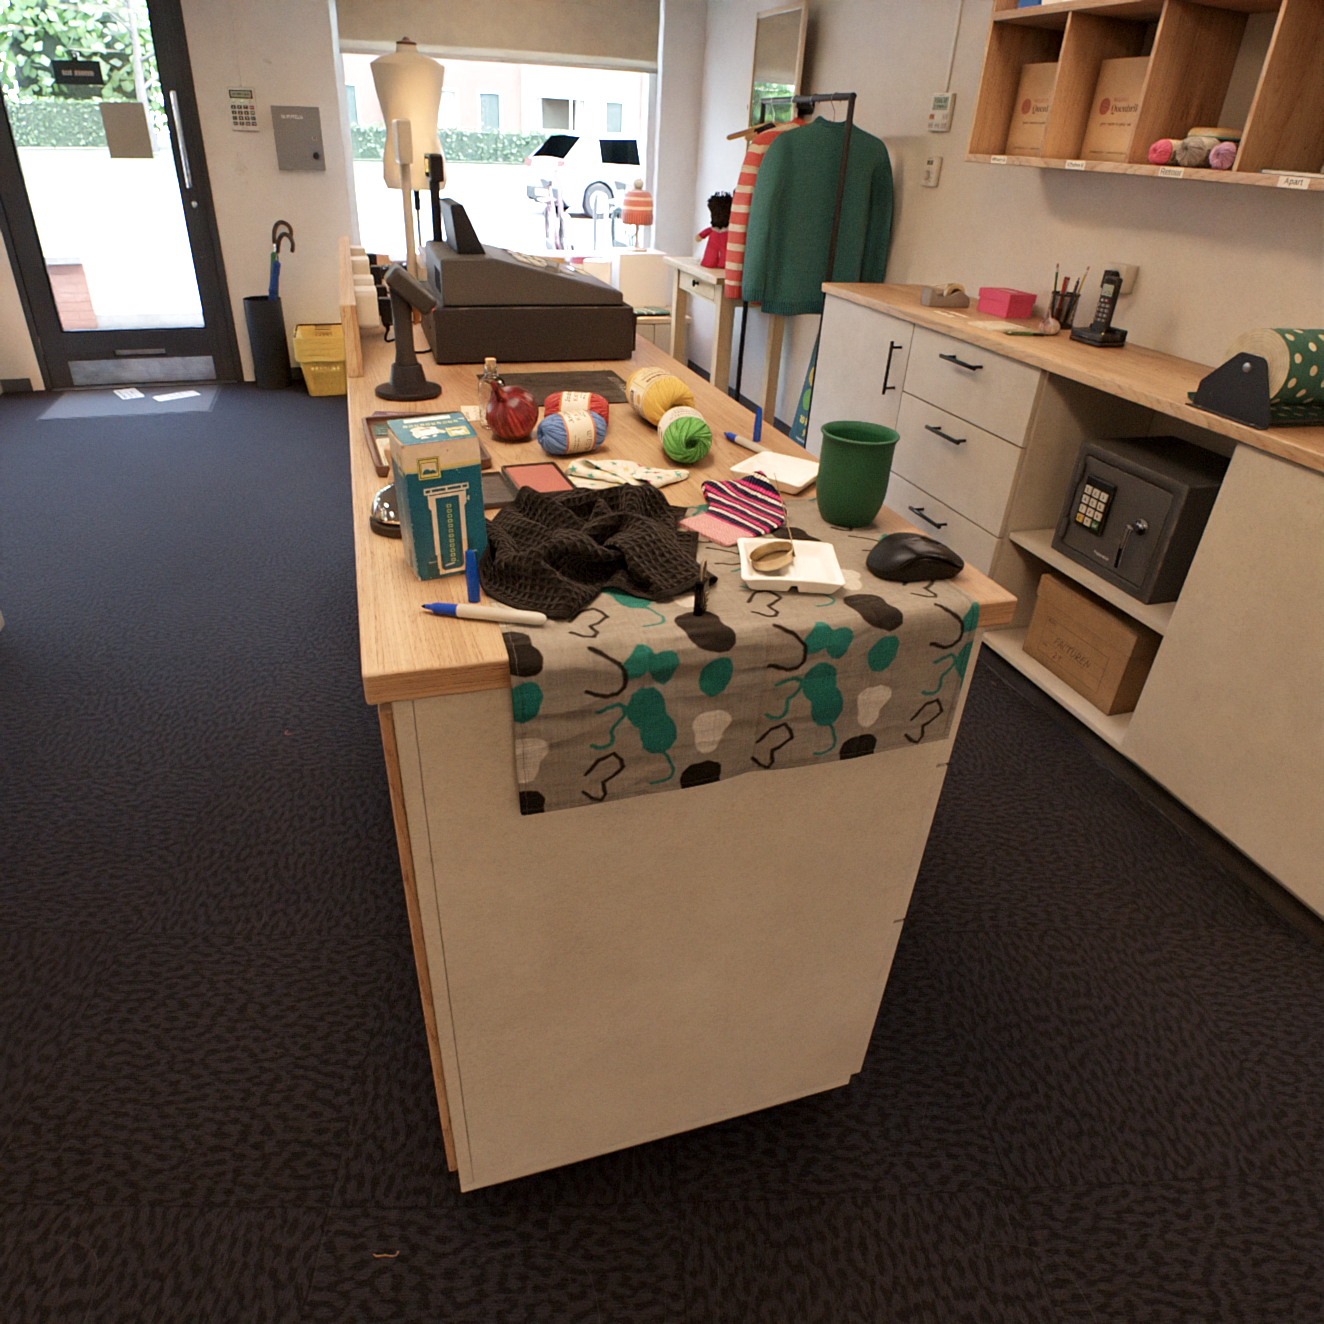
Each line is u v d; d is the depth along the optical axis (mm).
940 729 949
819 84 3789
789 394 4445
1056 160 2240
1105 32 2182
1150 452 2110
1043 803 2062
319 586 2843
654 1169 1280
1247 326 2078
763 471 1177
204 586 2806
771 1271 1165
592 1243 1186
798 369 4319
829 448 994
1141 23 2196
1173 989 1604
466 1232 1189
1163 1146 1337
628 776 843
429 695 741
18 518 3212
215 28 4182
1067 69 2202
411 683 730
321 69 4405
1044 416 2251
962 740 2270
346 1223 1189
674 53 4863
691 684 809
